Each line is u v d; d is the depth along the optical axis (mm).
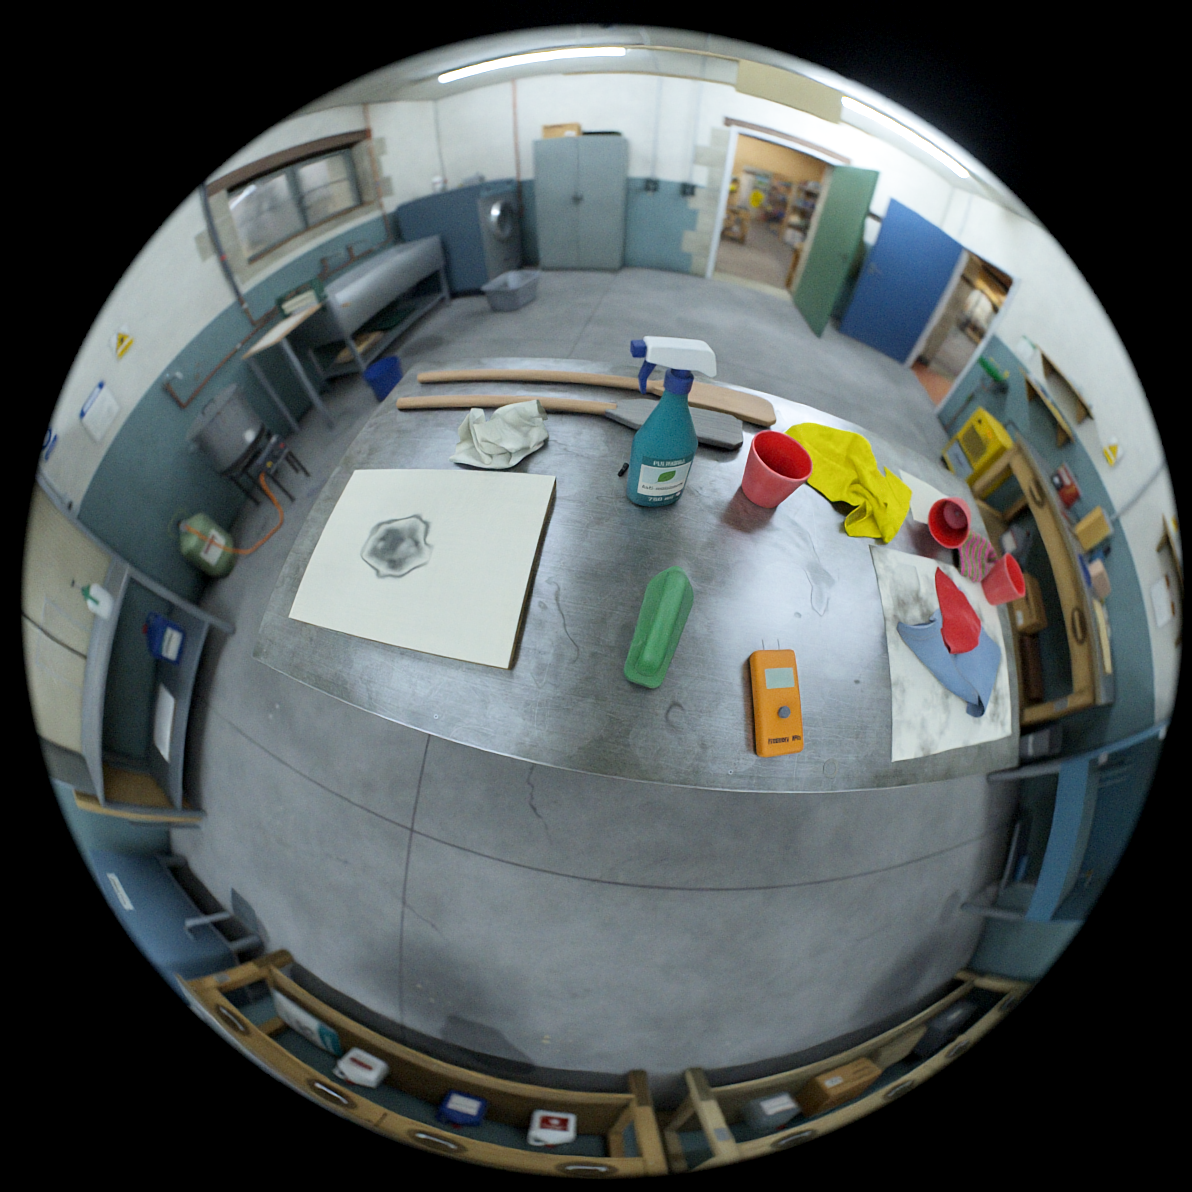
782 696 413
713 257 2756
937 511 549
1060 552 763
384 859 1018
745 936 927
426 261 1936
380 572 472
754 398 639
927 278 1510
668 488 502
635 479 494
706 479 570
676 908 998
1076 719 656
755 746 414
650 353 307
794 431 613
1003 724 395
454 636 439
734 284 3038
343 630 436
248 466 1314
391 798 1124
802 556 520
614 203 2080
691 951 913
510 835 1105
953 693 429
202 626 1117
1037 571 1227
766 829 1113
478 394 655
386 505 518
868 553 529
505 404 618
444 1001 743
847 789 385
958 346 4318
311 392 1576
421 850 1053
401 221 1701
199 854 758
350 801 1098
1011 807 954
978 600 502
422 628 442
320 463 1779
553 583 493
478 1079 393
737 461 590
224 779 1019
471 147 1381
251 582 1455
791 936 904
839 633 473
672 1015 762
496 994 797
